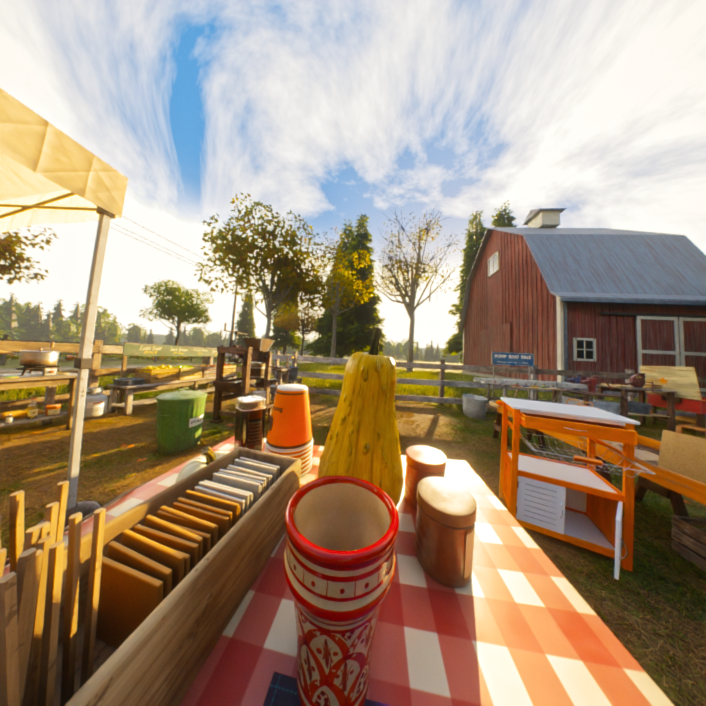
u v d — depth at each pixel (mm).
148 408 3090
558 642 135
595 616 150
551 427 1074
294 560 102
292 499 132
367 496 157
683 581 865
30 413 1911
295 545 100
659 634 683
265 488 216
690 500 1437
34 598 72
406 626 143
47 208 999
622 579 872
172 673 99
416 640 135
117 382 2772
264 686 111
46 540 81
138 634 86
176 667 101
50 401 2220
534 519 1133
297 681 108
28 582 69
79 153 813
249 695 107
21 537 96
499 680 117
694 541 956
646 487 1371
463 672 120
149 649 88
